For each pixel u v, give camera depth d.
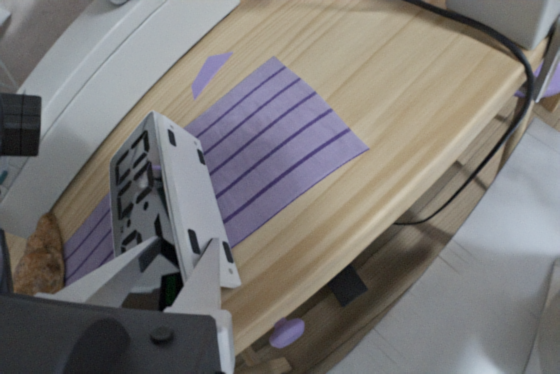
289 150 0.219
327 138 0.210
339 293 0.846
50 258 0.262
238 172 0.231
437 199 0.852
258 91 0.253
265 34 0.281
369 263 0.873
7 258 0.152
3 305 0.053
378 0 0.240
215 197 0.232
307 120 0.222
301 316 0.900
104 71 0.272
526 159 0.269
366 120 0.204
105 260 0.260
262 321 0.187
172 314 0.082
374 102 0.206
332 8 0.258
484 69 0.179
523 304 0.229
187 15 0.286
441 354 0.247
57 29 0.479
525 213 0.254
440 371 0.241
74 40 0.296
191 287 0.123
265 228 0.206
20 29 0.433
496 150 0.263
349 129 0.205
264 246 0.202
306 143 0.216
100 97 0.286
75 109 0.276
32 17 0.434
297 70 0.245
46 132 0.270
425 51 0.203
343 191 0.193
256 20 0.296
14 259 0.346
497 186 0.276
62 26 0.482
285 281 0.187
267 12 0.294
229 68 0.282
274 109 0.239
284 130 0.228
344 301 0.839
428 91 0.192
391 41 0.219
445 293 0.265
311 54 0.246
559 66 0.404
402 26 0.220
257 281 0.195
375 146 0.194
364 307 0.834
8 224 0.295
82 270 0.269
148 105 0.317
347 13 0.248
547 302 0.215
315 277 0.184
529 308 0.225
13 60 0.461
